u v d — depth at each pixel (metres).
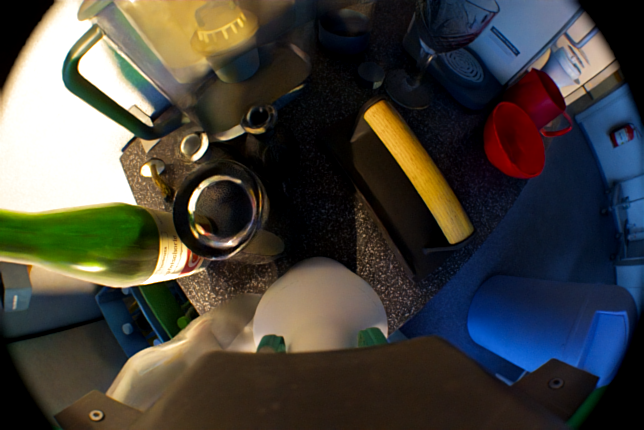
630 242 0.869
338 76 0.302
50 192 0.208
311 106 0.295
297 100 0.296
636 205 0.692
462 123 0.295
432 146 0.290
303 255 0.272
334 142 0.279
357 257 0.272
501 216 0.279
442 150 0.289
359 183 0.273
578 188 1.223
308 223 0.277
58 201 0.235
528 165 0.256
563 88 0.278
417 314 1.124
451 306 1.126
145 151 0.286
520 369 1.051
